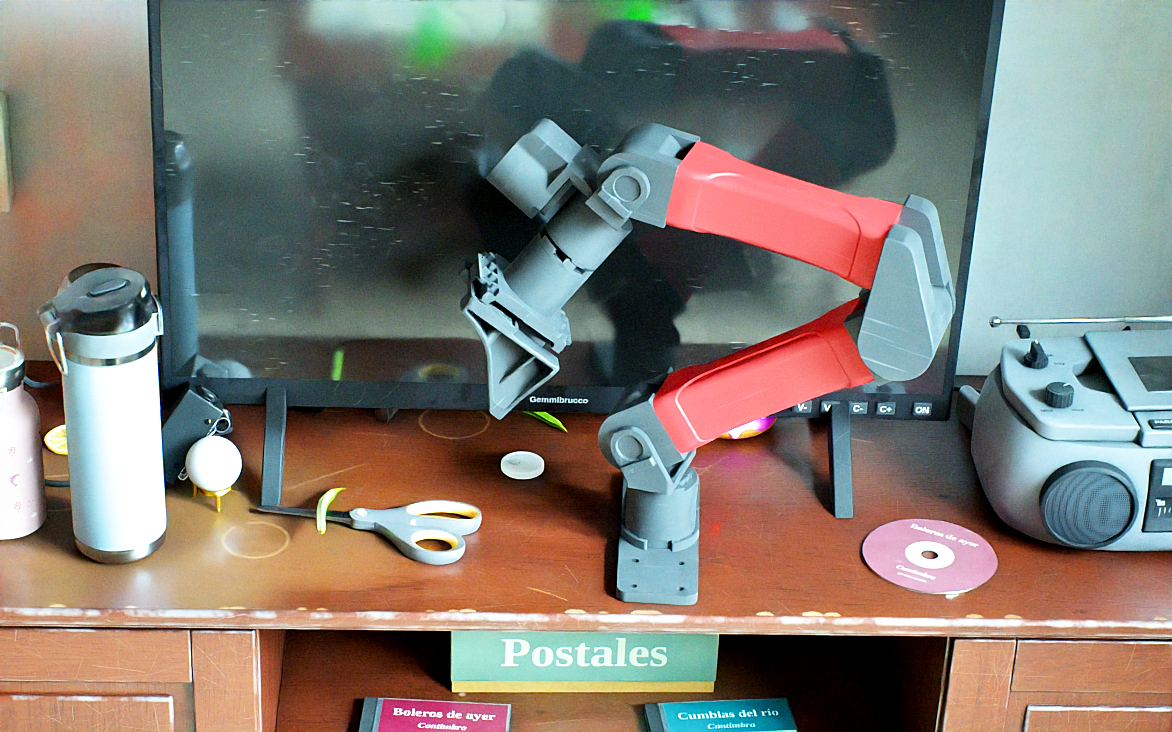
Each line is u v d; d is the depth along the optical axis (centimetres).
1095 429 225.0
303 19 218.5
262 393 236.2
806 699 252.9
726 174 209.3
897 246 203.8
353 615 218.4
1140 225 257.0
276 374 235.2
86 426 216.1
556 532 230.5
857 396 238.2
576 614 219.4
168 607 218.2
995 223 256.4
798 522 233.4
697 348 235.2
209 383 235.5
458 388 236.6
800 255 209.4
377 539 228.5
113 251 255.0
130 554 222.2
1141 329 262.8
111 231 254.0
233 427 244.7
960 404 248.9
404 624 218.9
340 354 234.4
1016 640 223.9
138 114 248.0
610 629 219.8
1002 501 230.8
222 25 218.6
